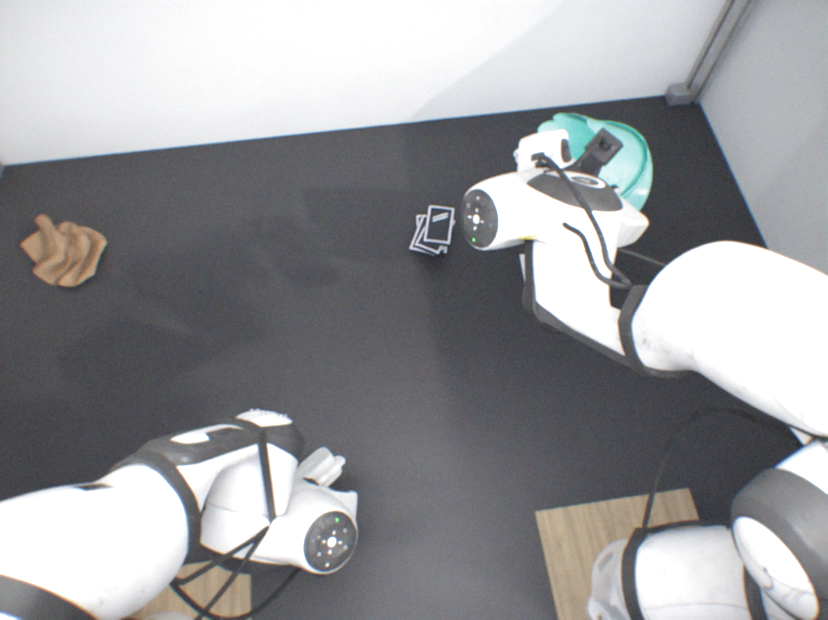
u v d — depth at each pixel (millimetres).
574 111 1456
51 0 1051
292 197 1339
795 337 393
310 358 1169
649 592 637
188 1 1089
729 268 452
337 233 1298
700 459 1085
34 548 390
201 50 1183
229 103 1310
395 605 979
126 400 1130
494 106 1433
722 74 1367
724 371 441
